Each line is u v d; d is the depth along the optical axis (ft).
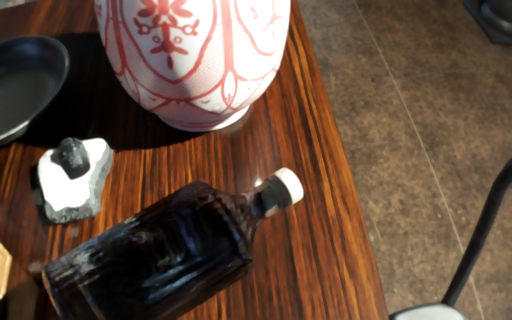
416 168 5.275
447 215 4.853
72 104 1.731
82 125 1.657
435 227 4.762
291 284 1.265
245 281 1.273
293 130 1.626
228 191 1.466
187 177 1.502
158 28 1.136
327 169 1.516
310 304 1.226
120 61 1.299
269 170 1.516
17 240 1.348
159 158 1.553
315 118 1.662
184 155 1.560
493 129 5.683
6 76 1.848
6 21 2.178
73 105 1.727
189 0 1.082
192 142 1.596
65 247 1.337
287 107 1.698
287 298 1.238
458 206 4.924
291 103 1.711
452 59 6.618
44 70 1.844
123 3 1.115
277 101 1.718
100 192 1.446
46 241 1.349
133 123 1.657
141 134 1.623
